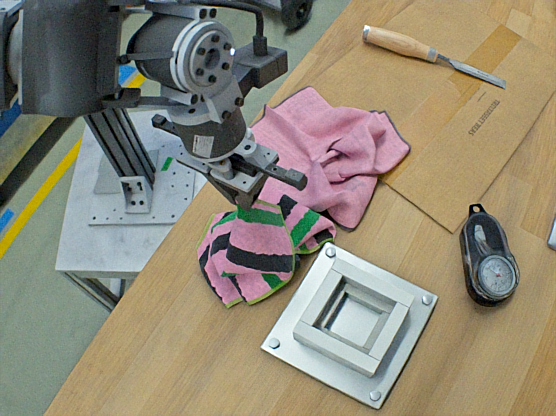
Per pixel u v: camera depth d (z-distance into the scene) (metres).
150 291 0.584
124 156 0.990
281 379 0.523
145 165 1.070
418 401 0.498
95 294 1.199
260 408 0.508
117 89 0.352
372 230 0.605
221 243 0.570
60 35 0.296
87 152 1.203
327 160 0.638
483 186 0.619
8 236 1.638
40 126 1.706
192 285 0.585
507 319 0.533
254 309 0.566
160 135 1.210
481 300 0.534
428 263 0.578
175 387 0.524
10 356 1.410
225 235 0.576
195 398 0.517
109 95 0.343
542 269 0.559
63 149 1.813
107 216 1.096
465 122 0.672
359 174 0.627
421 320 0.533
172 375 0.531
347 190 0.591
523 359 0.507
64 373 1.382
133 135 0.992
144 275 0.594
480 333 0.529
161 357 0.542
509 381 0.496
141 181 1.055
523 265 0.565
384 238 0.598
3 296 1.520
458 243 0.587
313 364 0.518
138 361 0.541
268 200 0.595
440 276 0.569
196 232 0.619
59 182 1.738
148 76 0.349
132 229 1.087
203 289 0.581
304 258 0.593
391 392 0.506
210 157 0.408
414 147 0.655
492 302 0.527
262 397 0.514
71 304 1.499
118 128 0.905
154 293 0.582
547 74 0.713
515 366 0.504
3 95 0.303
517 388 0.490
